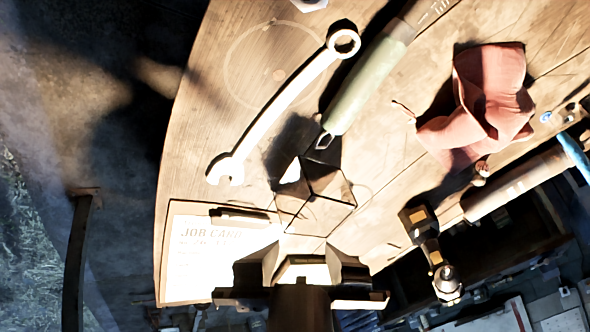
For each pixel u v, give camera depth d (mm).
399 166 323
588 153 1084
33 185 362
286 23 87
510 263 1393
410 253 2577
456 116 187
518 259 1347
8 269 519
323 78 153
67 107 255
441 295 460
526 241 1766
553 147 273
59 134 304
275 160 246
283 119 190
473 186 421
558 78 136
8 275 541
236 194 276
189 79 105
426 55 136
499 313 1998
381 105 202
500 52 117
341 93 161
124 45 216
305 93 166
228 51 95
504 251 1940
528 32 88
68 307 527
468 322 2244
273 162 248
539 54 110
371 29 105
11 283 591
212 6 55
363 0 76
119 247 1054
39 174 352
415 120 228
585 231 1159
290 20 85
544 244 1226
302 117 195
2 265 472
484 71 148
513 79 140
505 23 85
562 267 1570
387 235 562
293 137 220
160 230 268
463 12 82
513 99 162
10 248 457
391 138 260
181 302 507
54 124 265
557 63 114
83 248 605
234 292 204
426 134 237
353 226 474
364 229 500
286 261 525
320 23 93
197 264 387
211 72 108
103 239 914
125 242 1052
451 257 2350
